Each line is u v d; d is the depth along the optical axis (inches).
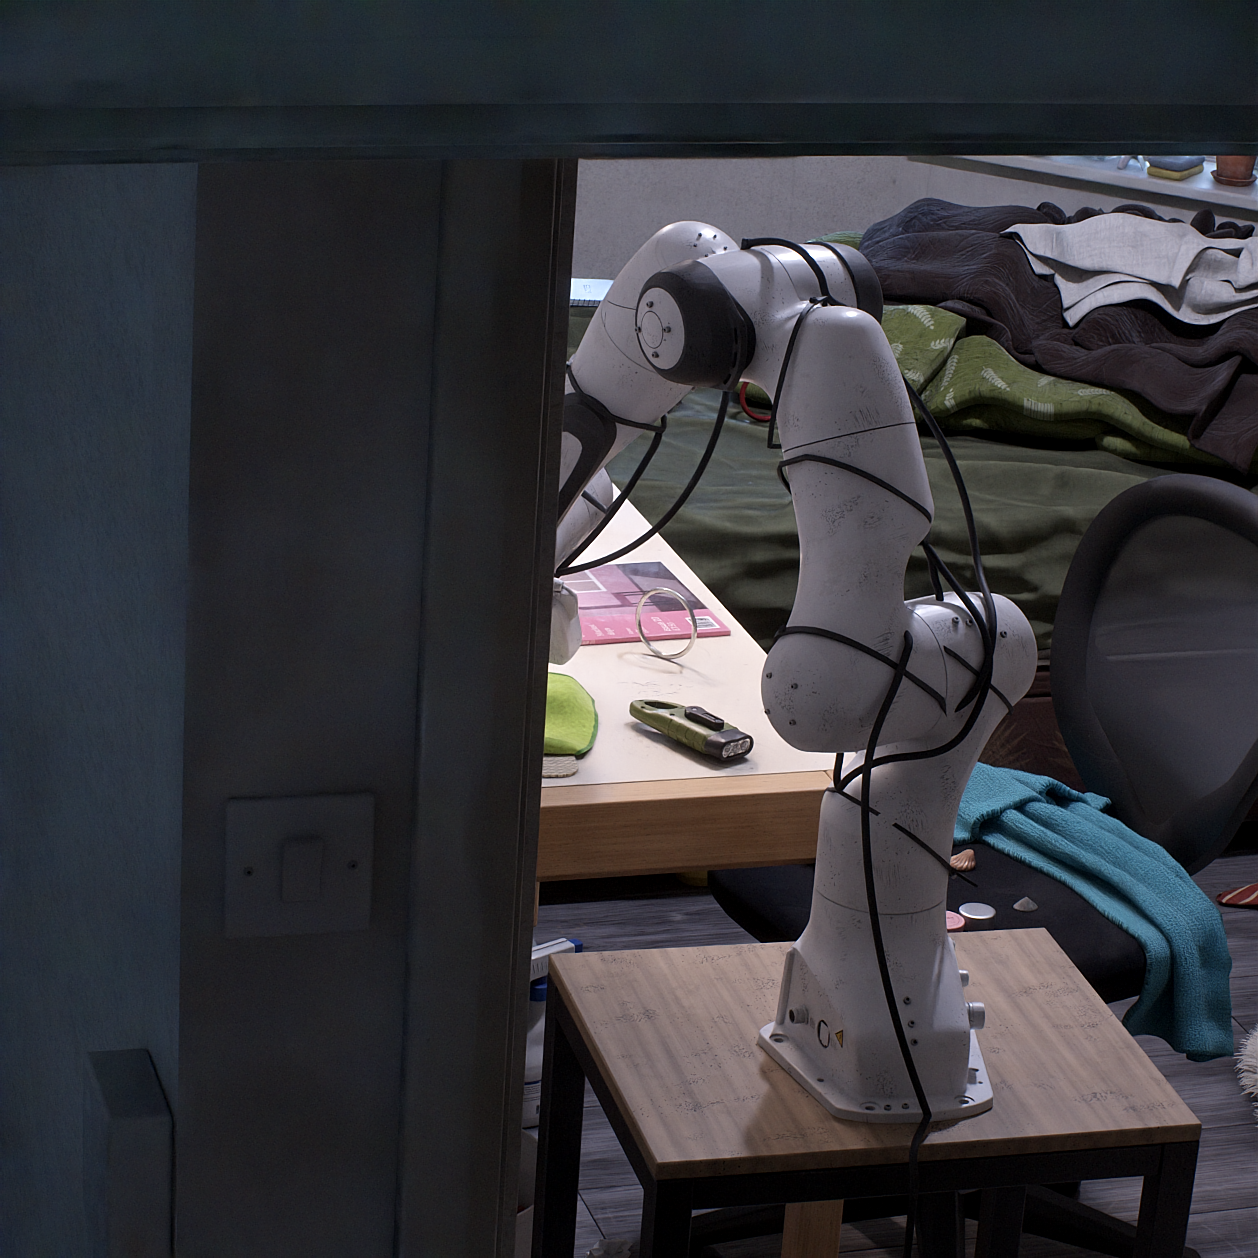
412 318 77.75
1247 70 14.02
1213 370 202.46
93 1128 84.63
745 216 253.46
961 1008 117.48
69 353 93.58
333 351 77.50
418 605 80.14
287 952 82.21
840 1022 116.90
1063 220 235.31
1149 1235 118.02
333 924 81.94
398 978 83.26
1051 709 197.82
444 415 78.02
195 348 76.60
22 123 13.16
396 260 77.19
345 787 81.18
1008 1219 132.98
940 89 13.72
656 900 195.42
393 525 79.30
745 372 117.60
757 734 139.71
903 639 114.34
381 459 78.68
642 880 197.74
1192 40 13.89
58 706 98.26
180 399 78.19
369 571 79.52
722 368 116.85
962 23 13.59
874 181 255.30
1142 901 149.67
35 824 103.95
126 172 83.88
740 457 199.18
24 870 106.83
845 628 113.74
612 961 125.65
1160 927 148.77
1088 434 202.87
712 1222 155.62
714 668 146.03
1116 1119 116.75
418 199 76.85
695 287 116.60
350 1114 84.15
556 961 125.38
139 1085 84.33
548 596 86.42
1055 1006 124.32
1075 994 125.29
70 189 92.37
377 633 80.09
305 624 79.53
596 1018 121.46
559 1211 128.25
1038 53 13.74
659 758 136.88
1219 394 200.28
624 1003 122.65
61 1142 102.15
